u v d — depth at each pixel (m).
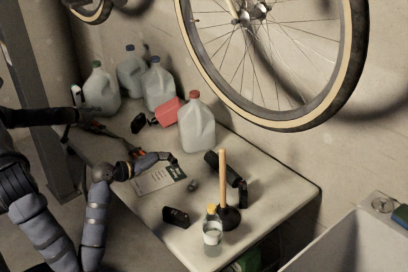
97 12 1.797
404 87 1.232
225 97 1.335
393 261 1.377
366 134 1.411
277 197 1.647
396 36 1.185
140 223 2.536
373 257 1.439
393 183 1.409
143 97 2.161
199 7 1.816
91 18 1.866
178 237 1.514
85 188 2.364
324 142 1.578
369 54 1.276
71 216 2.601
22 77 2.181
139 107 2.176
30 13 2.855
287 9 1.448
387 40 1.211
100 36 2.736
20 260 2.360
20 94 2.289
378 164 1.425
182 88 2.211
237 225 1.540
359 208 1.403
